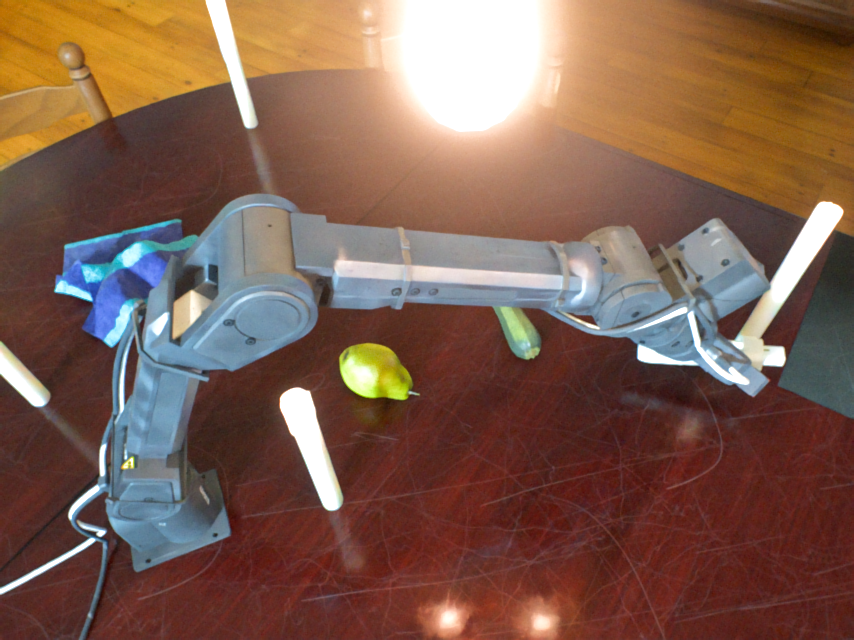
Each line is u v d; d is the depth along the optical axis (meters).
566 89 2.423
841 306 0.845
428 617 0.635
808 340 0.815
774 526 0.680
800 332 0.822
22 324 0.861
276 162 1.044
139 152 1.067
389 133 1.081
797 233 0.927
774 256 0.902
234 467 0.733
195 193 1.005
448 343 0.827
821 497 0.697
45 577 0.666
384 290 0.433
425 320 0.850
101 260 0.920
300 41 2.660
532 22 2.707
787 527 0.679
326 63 2.561
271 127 1.098
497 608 0.639
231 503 0.708
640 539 0.675
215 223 0.434
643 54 2.549
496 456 0.734
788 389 0.775
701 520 0.686
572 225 0.946
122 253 0.844
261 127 1.099
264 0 2.865
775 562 0.658
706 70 2.476
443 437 0.750
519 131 1.077
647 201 0.972
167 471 0.548
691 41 2.596
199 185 1.016
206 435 0.758
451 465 0.729
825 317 0.835
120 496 0.552
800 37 2.597
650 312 0.501
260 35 2.694
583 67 2.505
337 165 1.036
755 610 0.632
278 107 1.131
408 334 0.837
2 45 2.696
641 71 2.481
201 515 0.661
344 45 2.635
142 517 0.588
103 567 0.664
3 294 0.893
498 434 0.750
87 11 2.845
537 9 2.767
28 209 0.992
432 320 0.850
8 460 0.744
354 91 1.154
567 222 0.950
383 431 0.756
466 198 0.985
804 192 2.069
